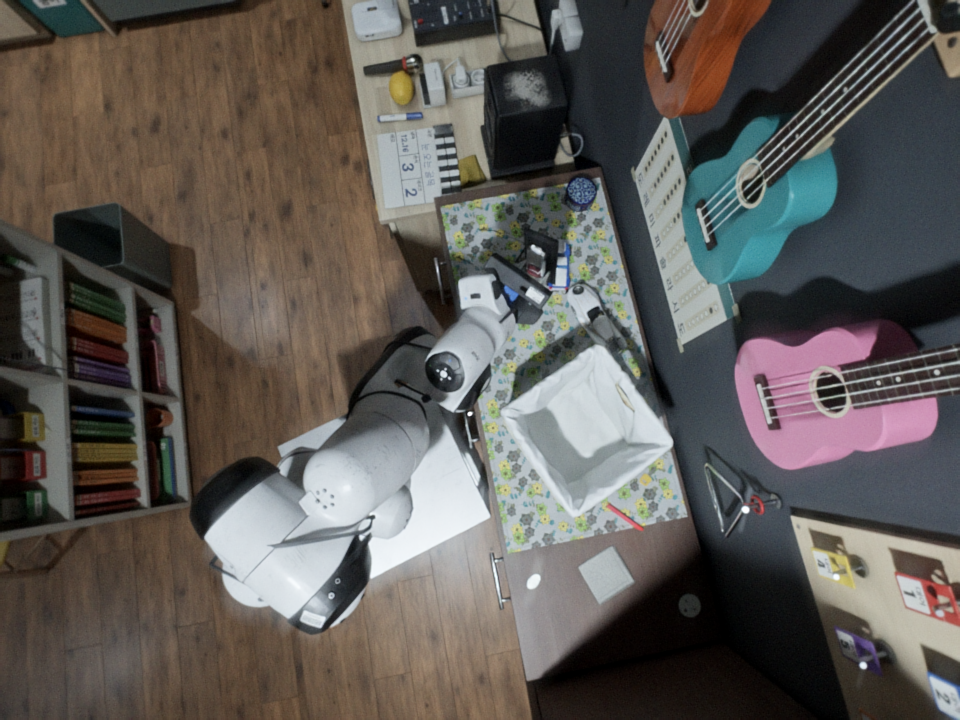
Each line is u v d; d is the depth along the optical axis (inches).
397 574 77.33
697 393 41.58
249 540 20.16
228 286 85.66
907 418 18.87
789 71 24.57
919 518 22.04
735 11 23.43
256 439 81.11
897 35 15.58
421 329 34.07
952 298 18.68
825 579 28.44
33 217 87.95
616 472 40.70
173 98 92.13
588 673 44.05
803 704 34.51
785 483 31.59
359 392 27.16
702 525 45.81
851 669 27.69
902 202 19.94
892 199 20.35
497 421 47.78
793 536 31.83
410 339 33.00
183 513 78.98
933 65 17.74
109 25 92.67
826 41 22.06
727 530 40.95
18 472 54.01
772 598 35.90
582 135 58.67
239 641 75.64
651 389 48.32
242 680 74.68
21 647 75.52
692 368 41.61
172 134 90.81
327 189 88.86
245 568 20.24
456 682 74.61
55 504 55.05
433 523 47.35
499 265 33.09
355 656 75.26
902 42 15.47
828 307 25.01
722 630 45.89
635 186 46.09
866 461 24.48
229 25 94.89
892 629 24.06
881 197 20.84
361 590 21.54
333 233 87.37
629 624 44.59
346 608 20.95
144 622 76.13
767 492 33.86
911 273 20.15
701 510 45.38
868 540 24.50
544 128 50.55
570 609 44.82
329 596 20.45
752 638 40.23
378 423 23.63
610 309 49.75
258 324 84.46
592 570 45.26
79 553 77.92
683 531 46.00
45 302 58.50
